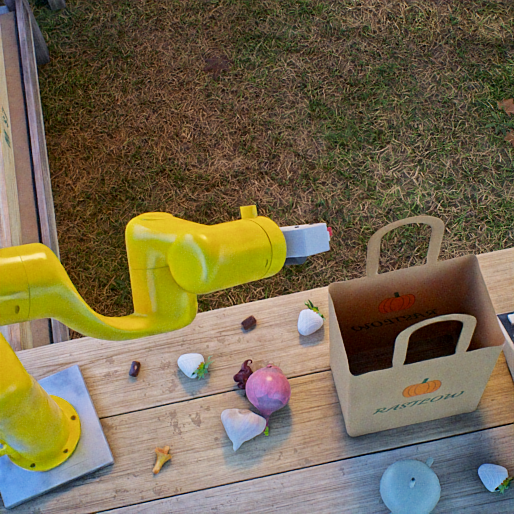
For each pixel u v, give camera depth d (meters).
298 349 1.594
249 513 1.480
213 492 1.498
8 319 1.021
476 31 2.795
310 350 1.592
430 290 1.404
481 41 2.774
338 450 1.514
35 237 2.312
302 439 1.526
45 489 1.504
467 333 1.193
